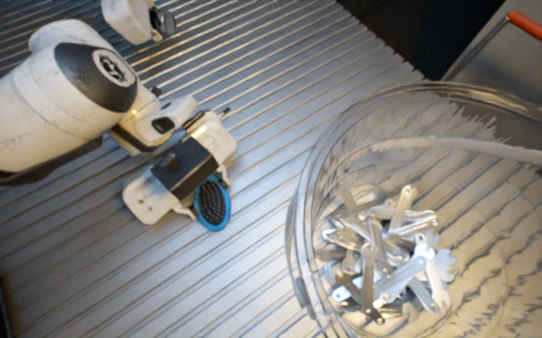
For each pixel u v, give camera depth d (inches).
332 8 28.49
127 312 16.74
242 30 27.20
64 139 10.86
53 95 9.81
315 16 27.99
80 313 16.78
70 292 17.22
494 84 38.02
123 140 14.58
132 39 19.98
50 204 19.69
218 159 17.94
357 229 17.21
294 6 28.68
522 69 34.36
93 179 20.49
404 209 16.96
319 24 27.47
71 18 28.15
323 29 27.37
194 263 18.33
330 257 15.78
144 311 16.73
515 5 31.54
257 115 23.08
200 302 16.91
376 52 25.77
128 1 18.52
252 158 21.12
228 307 16.78
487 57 36.89
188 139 13.11
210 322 16.44
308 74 25.10
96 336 16.21
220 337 16.11
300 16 28.01
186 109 14.54
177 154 12.72
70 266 17.88
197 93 24.15
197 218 19.34
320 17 27.92
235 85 24.32
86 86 10.09
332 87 24.25
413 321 15.14
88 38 12.80
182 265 17.84
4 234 18.81
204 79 24.53
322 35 26.80
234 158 21.17
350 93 24.30
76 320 16.98
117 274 17.64
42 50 10.11
